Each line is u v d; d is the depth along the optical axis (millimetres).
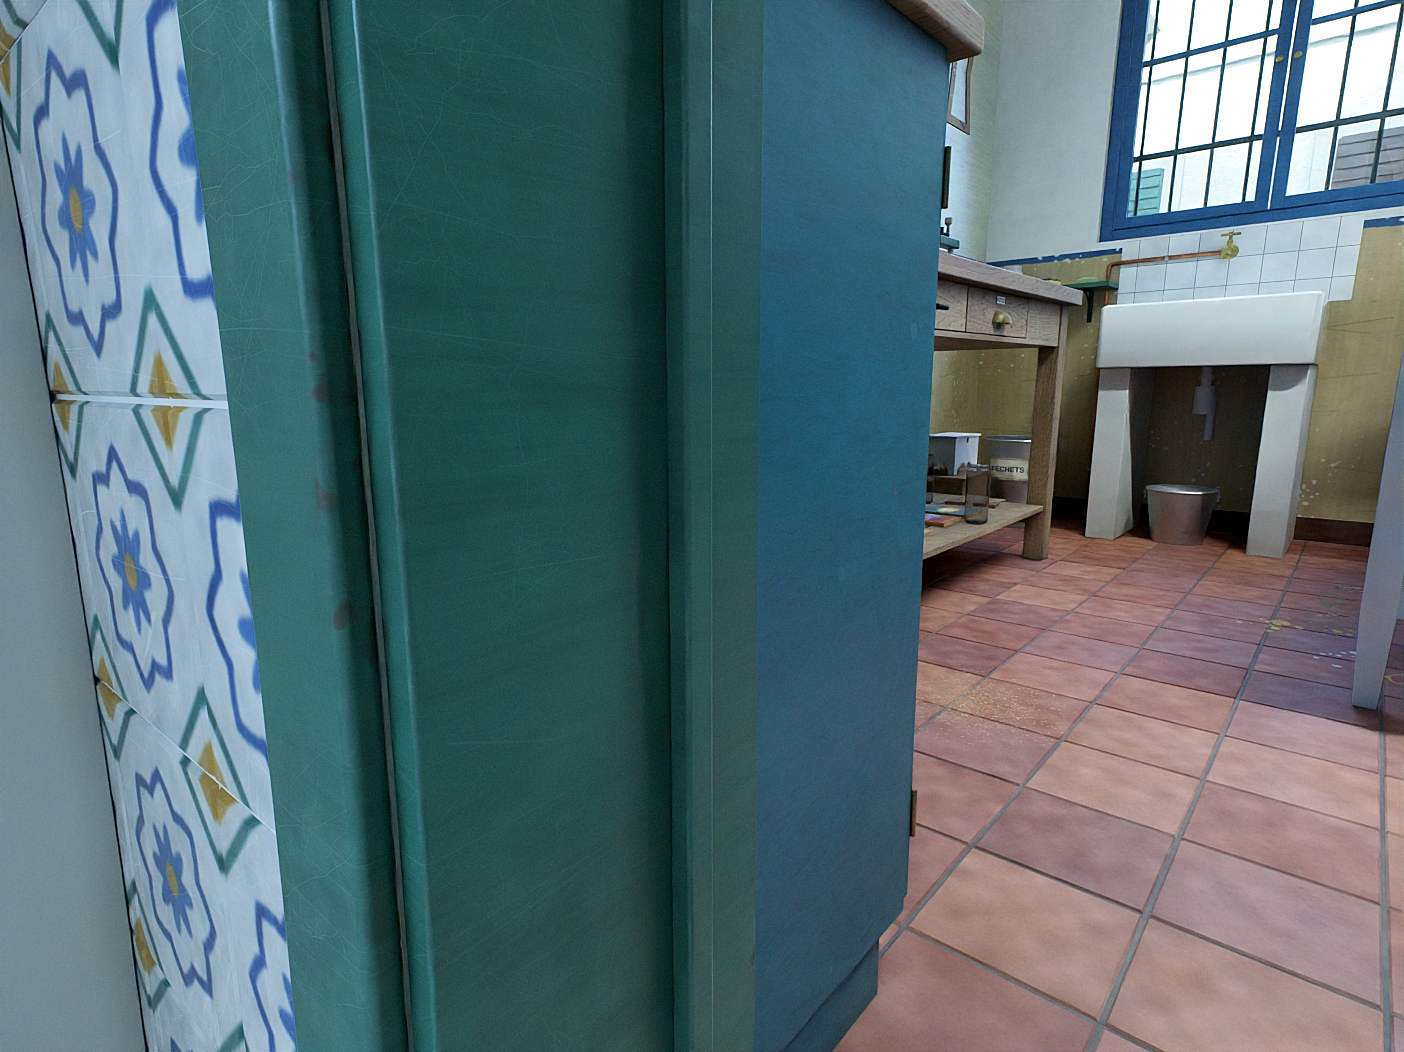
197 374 256
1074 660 1692
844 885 672
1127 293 3151
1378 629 1410
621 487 245
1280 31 2781
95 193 296
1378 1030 745
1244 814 1100
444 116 186
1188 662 1679
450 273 191
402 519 189
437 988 214
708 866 288
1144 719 1401
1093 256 3220
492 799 220
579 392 227
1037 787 1170
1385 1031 747
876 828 709
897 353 634
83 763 419
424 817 204
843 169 540
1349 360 2756
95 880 430
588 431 231
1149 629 1898
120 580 357
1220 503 3056
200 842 331
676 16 230
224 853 310
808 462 550
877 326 603
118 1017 447
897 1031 737
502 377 206
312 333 181
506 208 201
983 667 1652
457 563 202
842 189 542
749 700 314
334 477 188
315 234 178
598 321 229
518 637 220
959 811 1105
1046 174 3292
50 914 417
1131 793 1153
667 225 244
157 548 313
